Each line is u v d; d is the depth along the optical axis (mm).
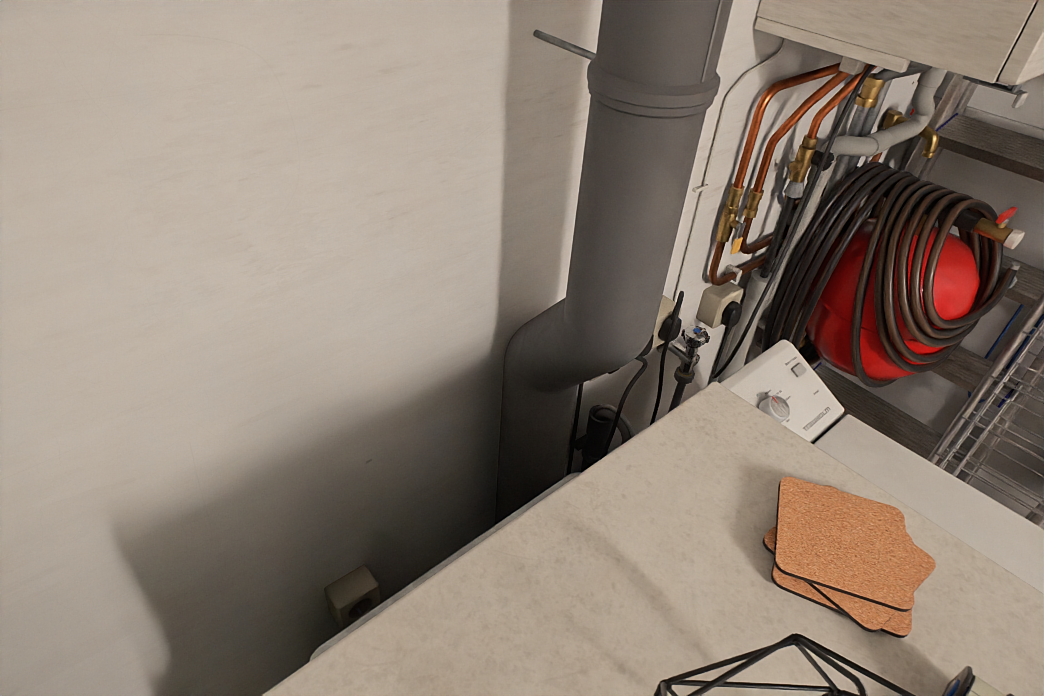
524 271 938
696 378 1512
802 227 1292
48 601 737
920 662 477
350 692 440
